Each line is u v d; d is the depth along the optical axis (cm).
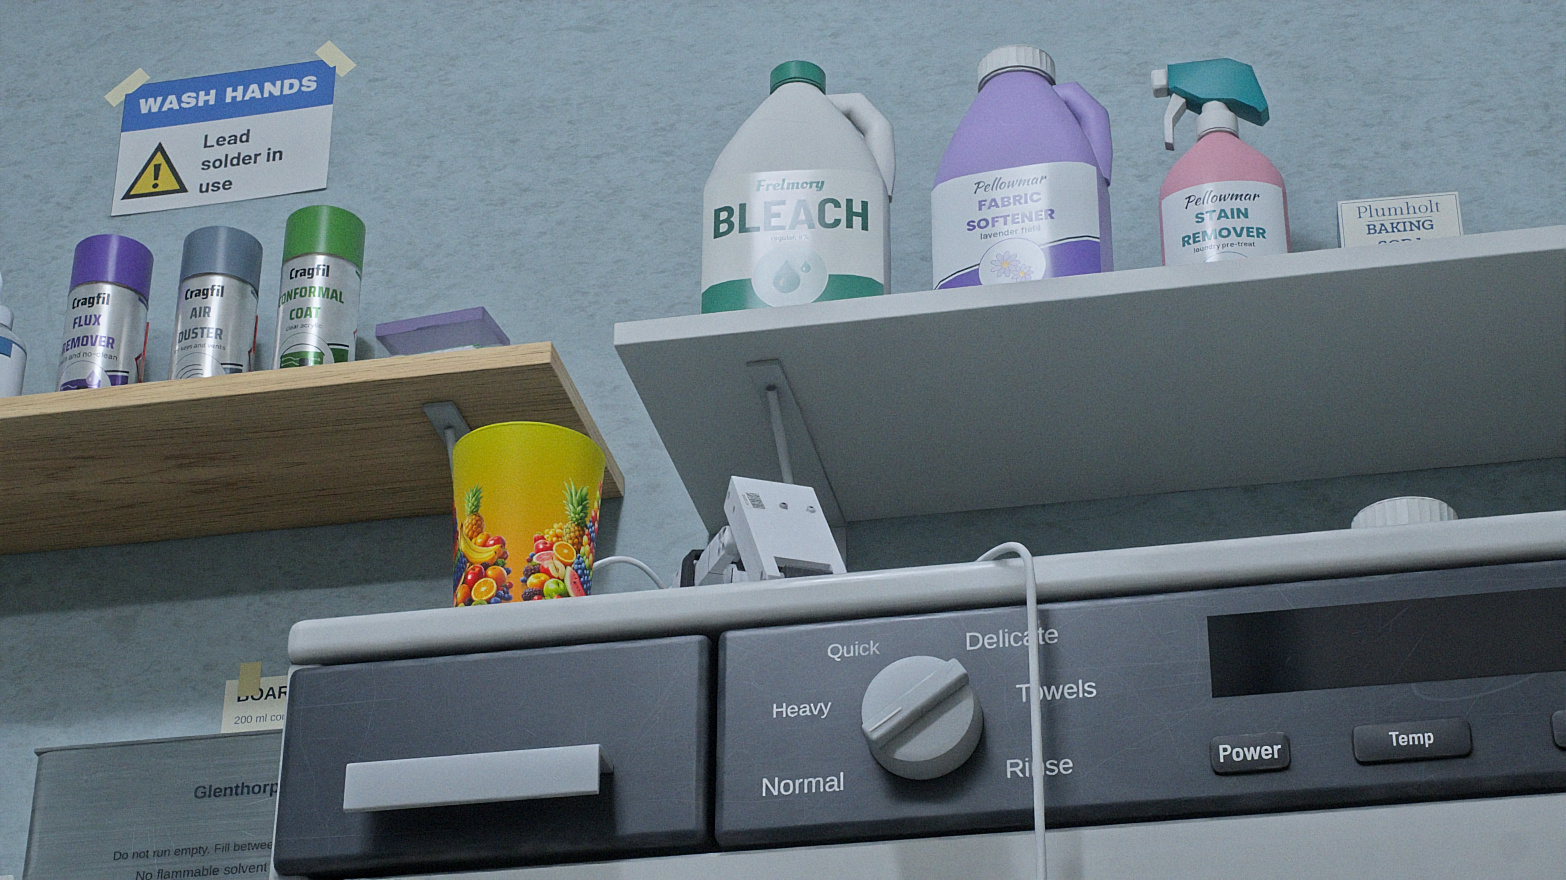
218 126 271.5
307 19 275.4
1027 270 220.5
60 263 267.9
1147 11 257.1
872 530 238.8
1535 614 134.4
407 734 143.0
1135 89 253.5
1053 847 134.3
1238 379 219.5
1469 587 135.7
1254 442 227.7
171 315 262.7
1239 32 254.1
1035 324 213.0
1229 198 226.0
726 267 224.0
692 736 140.0
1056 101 228.8
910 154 255.0
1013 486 234.0
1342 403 222.5
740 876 136.6
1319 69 250.8
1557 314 211.5
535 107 265.4
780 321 213.9
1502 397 221.6
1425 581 136.2
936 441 227.8
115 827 212.4
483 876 139.2
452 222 261.3
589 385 250.6
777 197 226.1
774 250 223.9
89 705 245.7
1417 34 250.5
